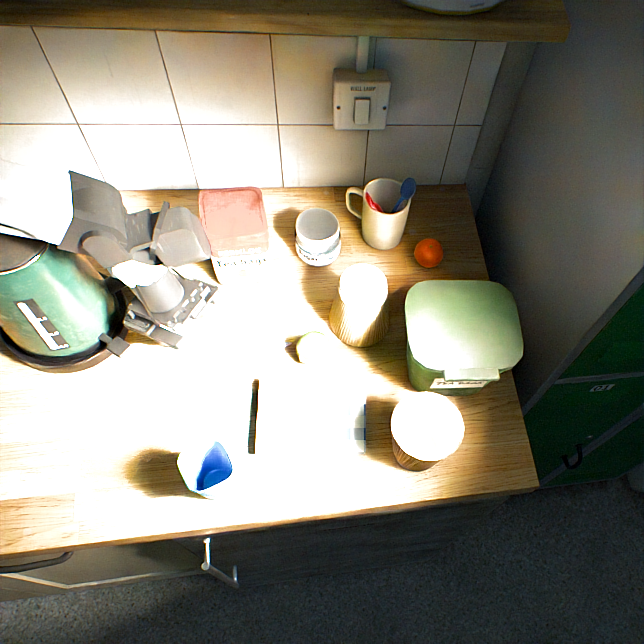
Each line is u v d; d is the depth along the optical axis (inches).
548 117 33.29
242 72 32.41
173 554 47.36
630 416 47.68
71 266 29.30
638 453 61.32
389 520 37.93
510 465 35.38
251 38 30.70
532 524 71.39
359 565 59.80
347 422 34.13
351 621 64.04
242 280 37.06
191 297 30.90
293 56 32.01
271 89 33.68
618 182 27.00
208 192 34.00
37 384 33.07
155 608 61.70
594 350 33.62
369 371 36.46
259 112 34.99
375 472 33.97
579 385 38.76
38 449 31.69
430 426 34.56
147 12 21.30
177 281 30.66
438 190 43.09
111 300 33.54
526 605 67.48
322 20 22.60
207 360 35.16
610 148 27.39
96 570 48.65
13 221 23.37
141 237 26.67
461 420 31.29
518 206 38.72
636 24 24.61
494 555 69.21
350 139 37.98
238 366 35.30
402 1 23.15
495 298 32.84
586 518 72.72
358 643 63.27
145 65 31.16
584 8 28.48
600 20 27.22
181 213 27.05
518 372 41.48
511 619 66.62
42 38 29.03
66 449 31.91
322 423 33.86
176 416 33.53
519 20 24.07
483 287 33.10
